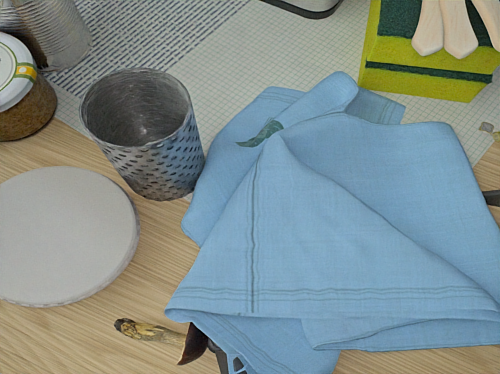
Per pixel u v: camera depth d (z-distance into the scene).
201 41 0.438
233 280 0.335
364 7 0.455
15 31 0.367
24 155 0.393
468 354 0.333
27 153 0.393
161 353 0.333
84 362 0.330
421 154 0.383
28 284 0.312
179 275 0.354
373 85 0.411
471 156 0.393
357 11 0.453
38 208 0.331
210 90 0.418
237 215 0.342
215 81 0.421
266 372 0.294
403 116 0.408
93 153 0.394
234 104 0.412
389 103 0.410
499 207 0.376
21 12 0.350
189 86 0.419
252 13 0.451
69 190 0.338
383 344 0.328
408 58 0.371
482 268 0.348
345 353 0.333
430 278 0.329
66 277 0.314
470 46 0.319
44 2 0.355
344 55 0.433
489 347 0.335
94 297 0.348
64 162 0.390
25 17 0.356
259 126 0.399
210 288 0.330
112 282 0.352
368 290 0.336
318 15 0.442
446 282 0.326
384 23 0.347
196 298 0.325
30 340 0.336
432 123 0.385
